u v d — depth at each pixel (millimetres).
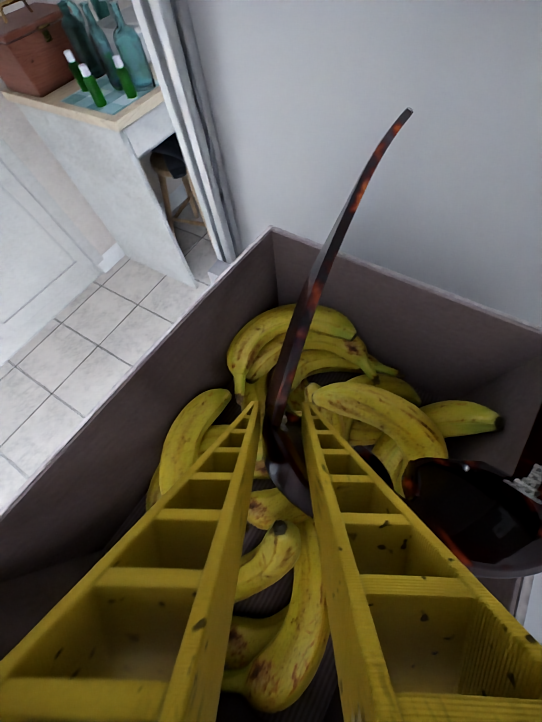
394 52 168
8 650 146
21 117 1034
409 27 157
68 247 1345
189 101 235
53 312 1436
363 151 219
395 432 202
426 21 153
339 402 207
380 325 268
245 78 222
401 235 260
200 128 255
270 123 239
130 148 871
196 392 279
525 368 205
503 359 216
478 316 198
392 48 167
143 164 1503
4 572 176
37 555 194
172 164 1191
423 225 242
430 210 229
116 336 1368
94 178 1102
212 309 233
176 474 231
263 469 271
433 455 203
